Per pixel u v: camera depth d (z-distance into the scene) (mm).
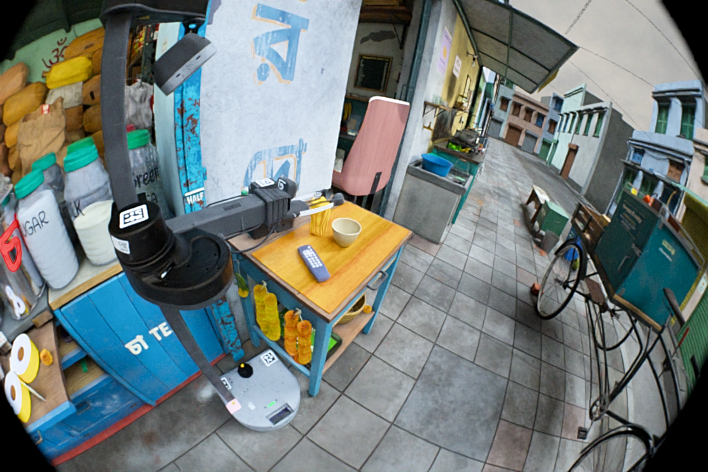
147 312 585
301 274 675
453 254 2211
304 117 876
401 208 2409
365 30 2162
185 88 410
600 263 968
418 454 734
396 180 2301
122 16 117
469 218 2993
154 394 652
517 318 1552
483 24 1727
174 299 232
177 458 484
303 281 654
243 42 514
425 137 2343
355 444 777
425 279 1846
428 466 672
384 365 1176
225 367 985
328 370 1108
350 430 838
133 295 524
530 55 1723
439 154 2561
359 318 1167
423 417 913
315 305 594
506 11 1166
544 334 1399
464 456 698
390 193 2391
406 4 1785
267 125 749
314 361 753
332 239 845
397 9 1522
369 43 2213
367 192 1765
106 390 427
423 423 883
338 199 701
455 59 2208
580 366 1063
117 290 467
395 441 799
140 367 577
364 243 856
